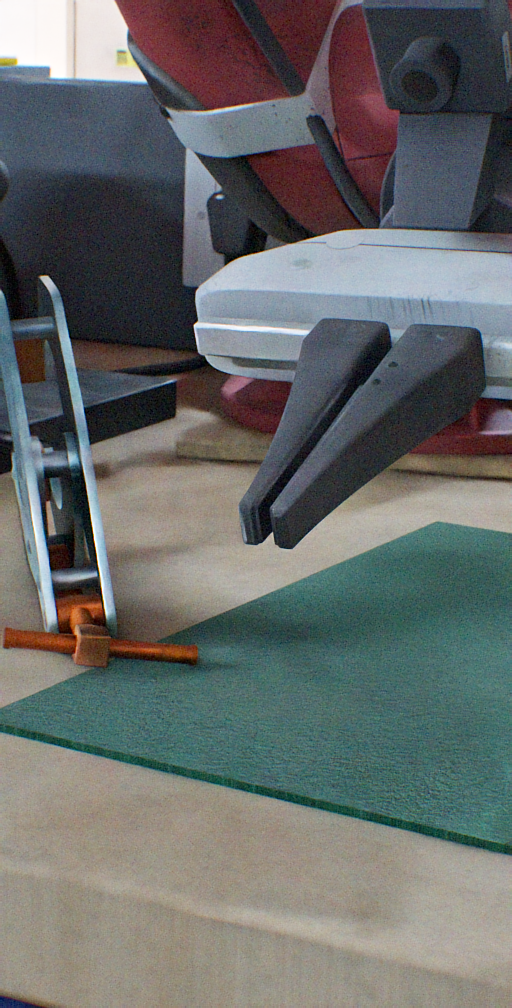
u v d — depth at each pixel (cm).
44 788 58.8
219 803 58.1
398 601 77.2
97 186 131.9
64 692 66.1
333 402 54.5
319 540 86.7
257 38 72.8
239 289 59.9
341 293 58.6
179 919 52.2
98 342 134.4
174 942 52.4
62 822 56.4
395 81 57.5
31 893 54.0
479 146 58.8
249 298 59.9
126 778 59.8
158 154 129.6
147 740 62.1
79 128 131.7
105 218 132.1
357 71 74.9
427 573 81.1
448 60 57.3
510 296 56.7
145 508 91.3
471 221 58.8
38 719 63.6
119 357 129.0
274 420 102.8
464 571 81.6
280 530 50.7
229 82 76.0
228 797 58.6
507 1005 48.6
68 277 134.0
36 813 57.0
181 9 74.9
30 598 77.2
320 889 52.7
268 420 103.1
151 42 76.2
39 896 53.9
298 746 61.9
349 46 75.4
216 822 56.8
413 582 79.8
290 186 77.4
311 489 51.4
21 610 75.7
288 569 82.2
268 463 52.3
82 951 53.7
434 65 56.7
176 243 130.2
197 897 52.1
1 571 80.7
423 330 56.7
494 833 55.9
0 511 90.0
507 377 57.1
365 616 75.2
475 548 85.1
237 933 51.5
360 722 64.1
